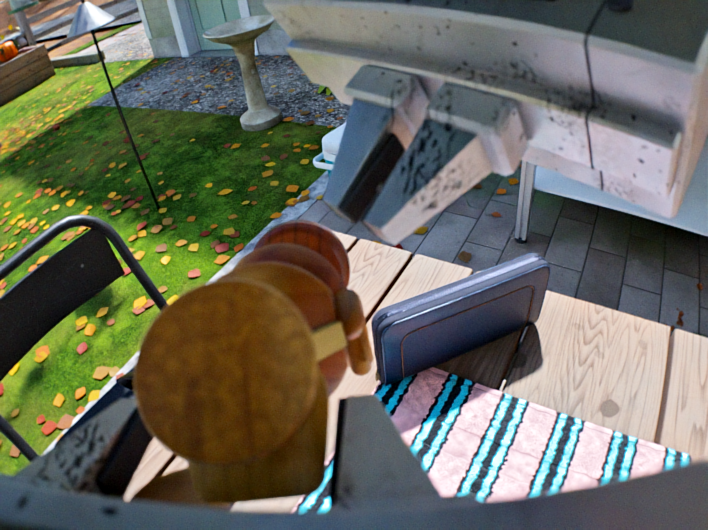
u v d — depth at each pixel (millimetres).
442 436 428
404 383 479
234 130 2831
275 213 2058
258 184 2283
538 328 512
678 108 78
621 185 117
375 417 89
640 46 74
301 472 79
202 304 80
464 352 490
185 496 82
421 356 461
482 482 387
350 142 131
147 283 849
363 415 90
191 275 1814
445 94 117
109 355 1554
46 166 2977
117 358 1539
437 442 424
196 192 2315
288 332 76
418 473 72
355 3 120
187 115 3179
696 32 69
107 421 92
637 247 1618
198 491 79
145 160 2717
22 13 5723
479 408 444
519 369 475
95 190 2535
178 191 2352
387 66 132
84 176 2716
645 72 76
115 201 2388
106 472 79
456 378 474
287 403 71
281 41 3887
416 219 121
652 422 399
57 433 1315
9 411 1392
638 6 77
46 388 1462
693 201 1419
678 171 94
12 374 1518
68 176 2770
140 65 4731
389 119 126
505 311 471
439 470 402
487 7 96
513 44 96
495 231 1790
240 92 3362
